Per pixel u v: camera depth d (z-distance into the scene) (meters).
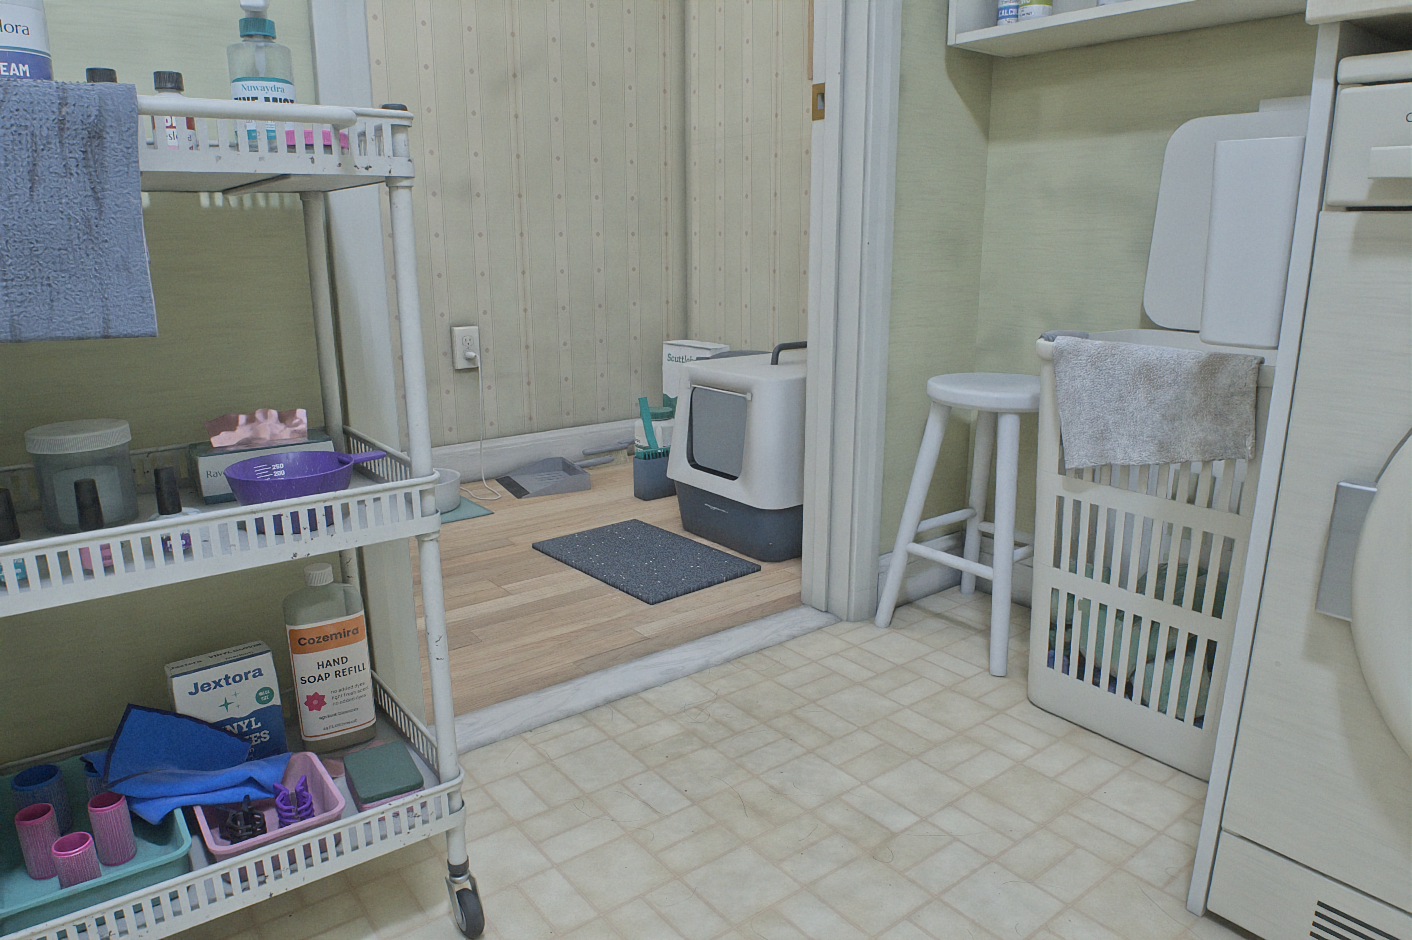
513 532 2.262
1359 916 0.821
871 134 1.502
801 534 2.057
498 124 2.570
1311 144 0.762
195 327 0.969
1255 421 1.061
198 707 0.942
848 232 1.569
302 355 1.042
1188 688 1.195
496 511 2.437
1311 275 0.777
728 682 1.492
